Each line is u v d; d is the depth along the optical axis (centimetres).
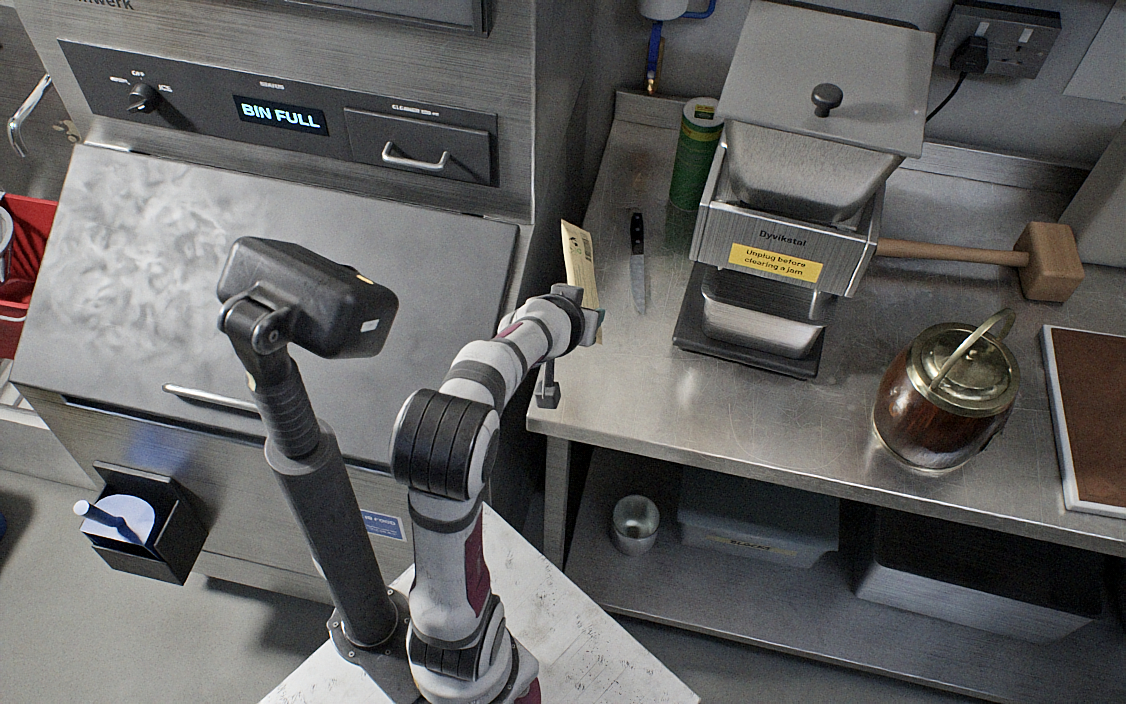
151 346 134.1
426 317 130.9
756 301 136.6
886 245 142.0
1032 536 123.1
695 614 184.8
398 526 148.0
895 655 180.8
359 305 57.5
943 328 119.6
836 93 96.8
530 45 110.1
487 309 130.2
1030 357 135.8
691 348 133.1
